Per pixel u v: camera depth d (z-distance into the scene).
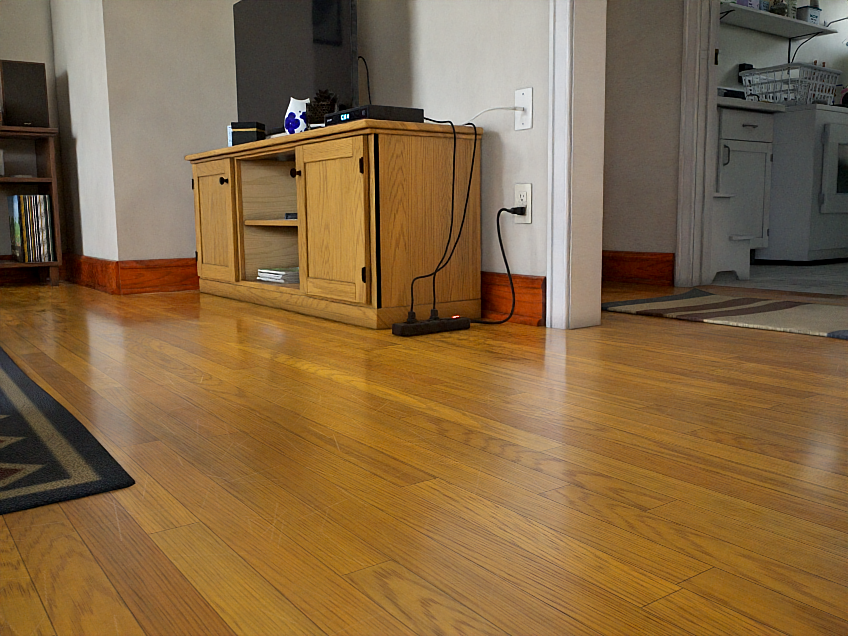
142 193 3.291
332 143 2.254
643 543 0.758
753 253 4.563
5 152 3.872
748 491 0.894
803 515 0.822
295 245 3.074
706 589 0.664
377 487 0.922
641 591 0.662
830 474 0.948
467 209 2.324
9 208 3.793
